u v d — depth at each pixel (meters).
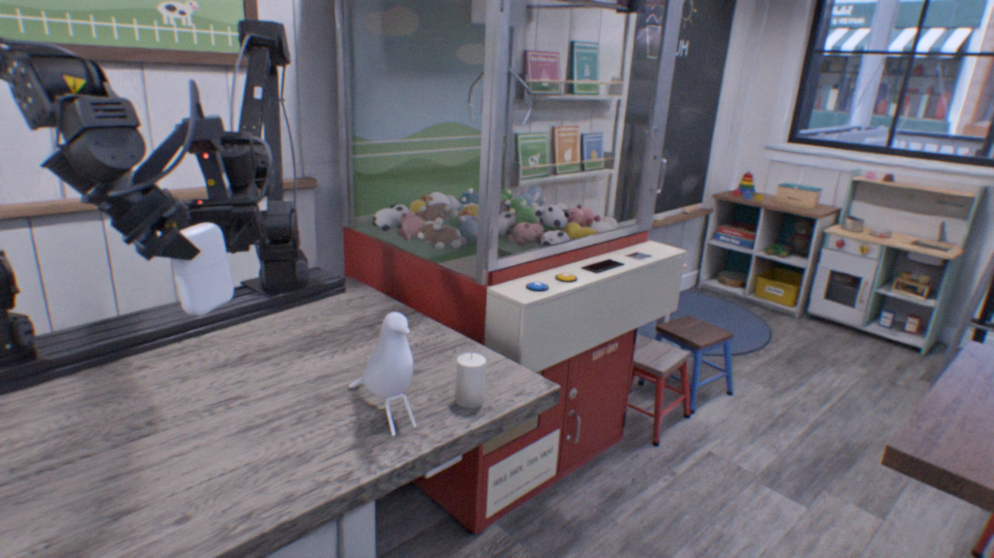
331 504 0.832
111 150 0.634
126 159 0.643
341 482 0.861
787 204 3.537
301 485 0.851
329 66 1.856
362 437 0.964
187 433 0.952
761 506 1.985
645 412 2.282
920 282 3.174
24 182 1.422
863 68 5.623
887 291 3.242
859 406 2.626
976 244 3.149
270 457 0.906
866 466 2.223
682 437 2.329
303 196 1.856
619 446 2.251
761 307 3.674
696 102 3.383
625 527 1.859
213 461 0.892
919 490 2.112
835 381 2.830
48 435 0.932
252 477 0.862
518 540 1.785
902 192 3.306
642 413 2.475
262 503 0.815
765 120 3.777
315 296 1.468
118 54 1.464
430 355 1.240
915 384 2.847
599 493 1.999
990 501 0.937
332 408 1.038
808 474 2.158
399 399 1.076
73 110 0.615
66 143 0.642
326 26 1.817
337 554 1.357
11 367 1.024
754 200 3.608
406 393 1.096
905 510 2.010
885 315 3.317
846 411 2.581
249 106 1.086
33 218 1.411
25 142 1.404
